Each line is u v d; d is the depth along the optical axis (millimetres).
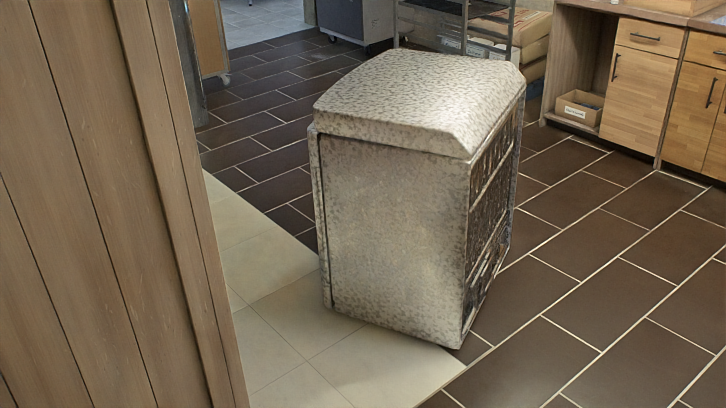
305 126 4375
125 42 803
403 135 2082
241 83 5145
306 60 5573
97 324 950
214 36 4809
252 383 2391
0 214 794
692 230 3132
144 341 1019
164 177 916
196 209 974
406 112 2138
